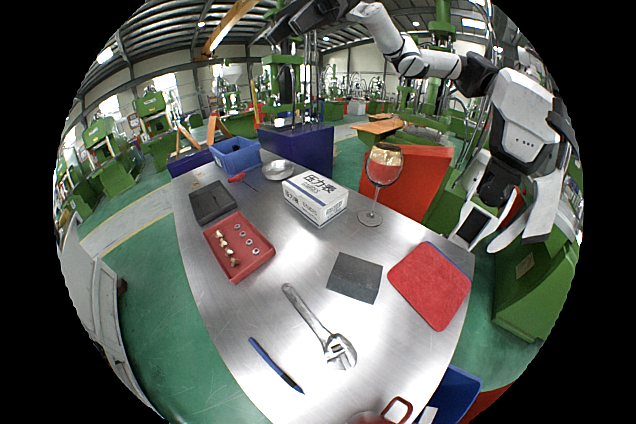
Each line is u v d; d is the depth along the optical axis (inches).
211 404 14.61
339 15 5.27
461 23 170.16
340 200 17.64
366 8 8.36
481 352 19.82
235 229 17.08
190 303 34.61
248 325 9.58
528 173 9.89
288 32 6.44
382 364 7.39
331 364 7.38
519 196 40.93
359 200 21.52
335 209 17.82
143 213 64.80
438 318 9.13
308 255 14.82
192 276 12.20
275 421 4.30
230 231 16.81
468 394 7.00
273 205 20.74
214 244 15.25
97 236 45.40
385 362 7.47
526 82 5.15
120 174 79.29
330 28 359.40
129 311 25.70
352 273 12.28
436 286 11.31
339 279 11.97
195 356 23.56
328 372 7.27
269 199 21.78
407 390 5.56
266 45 442.30
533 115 6.22
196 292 11.04
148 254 45.16
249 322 9.77
